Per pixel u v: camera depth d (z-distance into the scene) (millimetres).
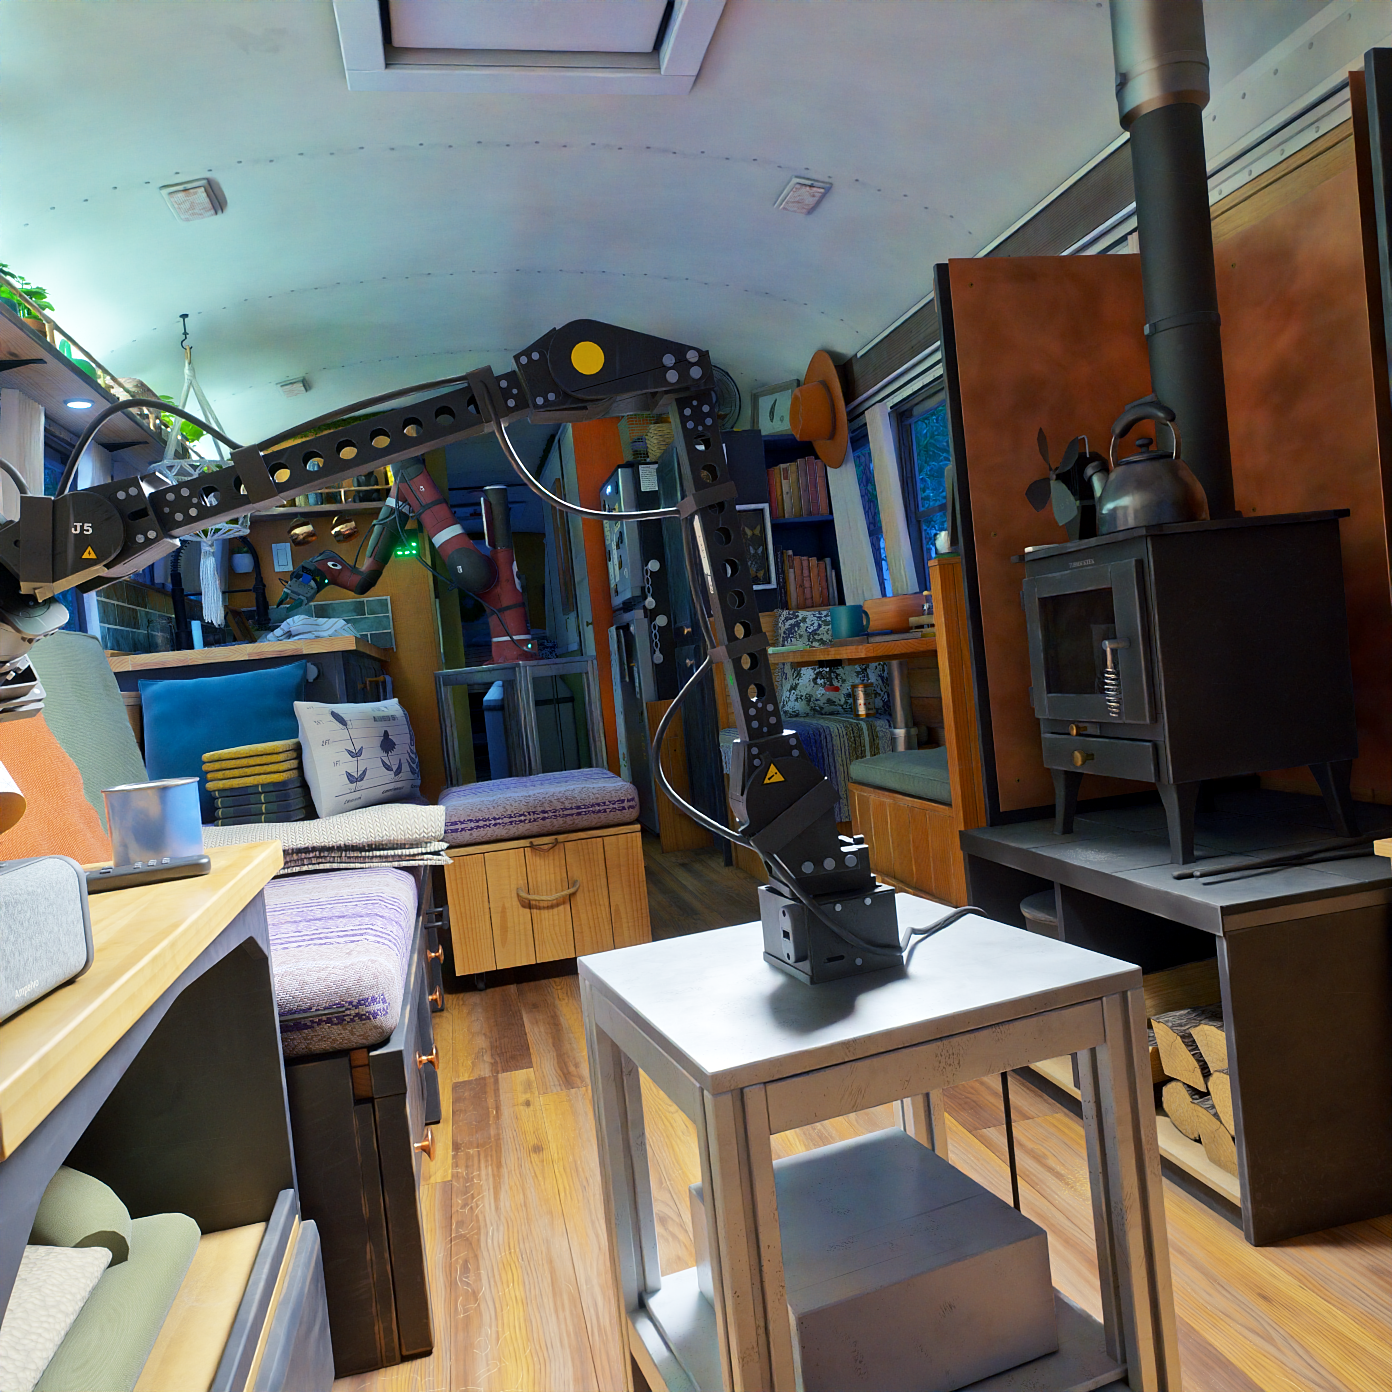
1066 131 2263
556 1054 2161
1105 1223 877
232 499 843
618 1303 1060
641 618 4311
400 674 4667
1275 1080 1284
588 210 2869
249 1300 951
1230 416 1963
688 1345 960
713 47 2148
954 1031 800
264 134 2267
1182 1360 1100
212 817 2782
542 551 8981
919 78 2220
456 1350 1239
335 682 3036
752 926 1113
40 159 2103
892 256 2991
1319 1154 1297
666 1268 1360
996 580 1884
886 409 3390
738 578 927
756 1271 751
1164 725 1486
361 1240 1215
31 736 1422
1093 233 2296
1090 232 2308
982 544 1877
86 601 2887
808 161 2592
